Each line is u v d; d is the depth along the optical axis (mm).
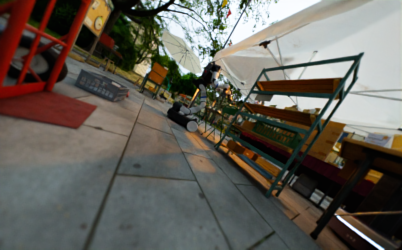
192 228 320
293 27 1176
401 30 1097
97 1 2221
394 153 550
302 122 1064
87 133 450
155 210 311
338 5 926
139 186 354
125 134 602
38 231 179
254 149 1094
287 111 1016
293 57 2382
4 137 276
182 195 416
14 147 268
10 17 285
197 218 360
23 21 299
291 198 1276
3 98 377
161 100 4026
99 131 504
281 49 2051
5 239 158
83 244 191
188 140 1189
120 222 245
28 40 501
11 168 231
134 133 669
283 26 1313
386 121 1988
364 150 656
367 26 1262
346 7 877
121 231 232
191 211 372
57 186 244
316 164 1694
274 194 1060
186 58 4442
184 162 672
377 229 853
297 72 2631
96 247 195
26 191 212
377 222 851
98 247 197
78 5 4773
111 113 758
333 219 980
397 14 1046
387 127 2012
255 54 2436
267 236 463
